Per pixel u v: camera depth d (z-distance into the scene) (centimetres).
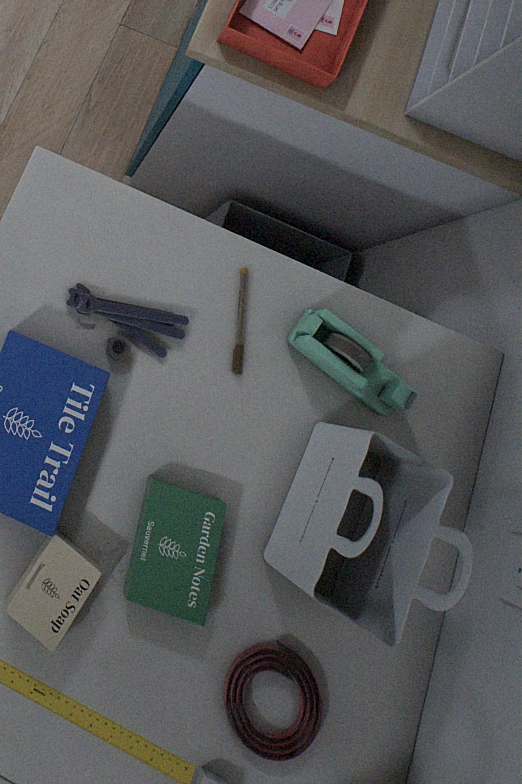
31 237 105.6
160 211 107.0
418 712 87.4
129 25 216.2
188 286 103.5
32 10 217.5
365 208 142.3
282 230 164.9
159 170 175.9
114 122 206.2
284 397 98.8
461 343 101.3
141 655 89.0
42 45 213.8
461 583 71.7
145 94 209.1
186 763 85.5
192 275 104.0
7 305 102.4
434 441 97.2
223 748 86.0
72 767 85.3
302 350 99.0
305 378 99.6
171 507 91.7
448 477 81.7
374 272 153.1
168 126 149.0
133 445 96.7
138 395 98.7
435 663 88.9
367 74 114.5
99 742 86.1
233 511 94.2
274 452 96.6
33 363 95.2
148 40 214.7
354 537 93.3
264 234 173.2
